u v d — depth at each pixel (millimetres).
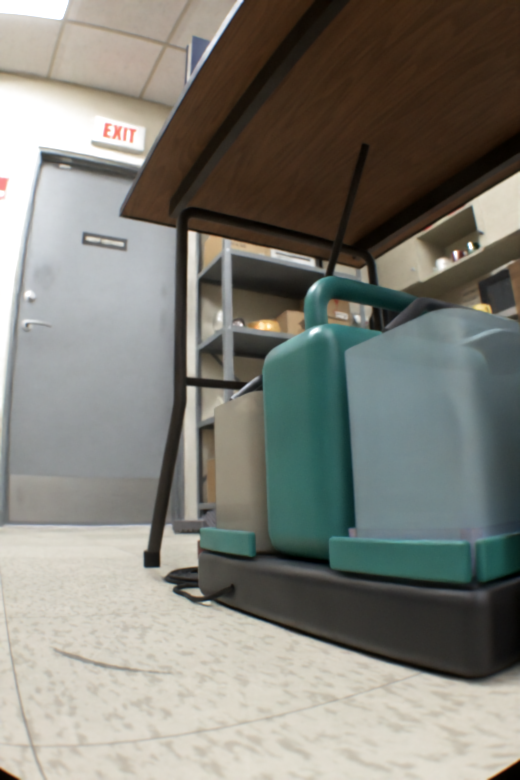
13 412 2380
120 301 2779
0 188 2514
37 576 726
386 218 1204
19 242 2494
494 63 702
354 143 932
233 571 511
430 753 170
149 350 2793
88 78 2835
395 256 3390
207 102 817
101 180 2893
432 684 257
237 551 511
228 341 2475
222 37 678
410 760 167
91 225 2800
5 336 2361
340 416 424
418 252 3219
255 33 672
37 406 2443
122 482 2552
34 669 292
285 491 457
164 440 2711
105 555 1093
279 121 871
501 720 188
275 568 445
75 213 2770
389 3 608
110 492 2511
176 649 364
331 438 419
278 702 252
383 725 209
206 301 2946
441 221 3048
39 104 2730
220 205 1137
